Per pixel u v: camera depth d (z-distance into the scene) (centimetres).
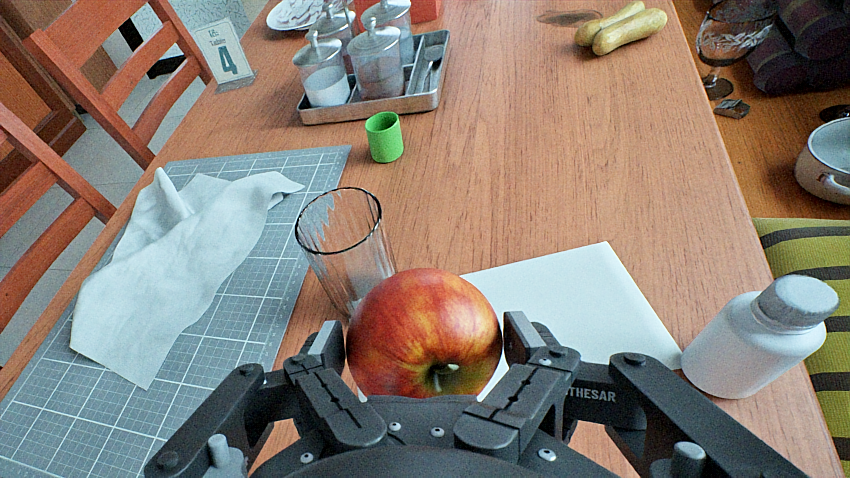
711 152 35.4
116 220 58.4
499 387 10.6
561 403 11.2
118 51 293.0
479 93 50.1
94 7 89.0
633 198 35.1
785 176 66.0
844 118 61.5
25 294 75.8
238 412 12.7
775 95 75.7
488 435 8.5
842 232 50.4
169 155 64.9
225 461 11.0
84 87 83.6
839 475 21.7
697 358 24.6
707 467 8.2
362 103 52.1
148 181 62.1
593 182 37.3
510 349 16.1
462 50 56.9
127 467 34.4
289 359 15.1
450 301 16.0
